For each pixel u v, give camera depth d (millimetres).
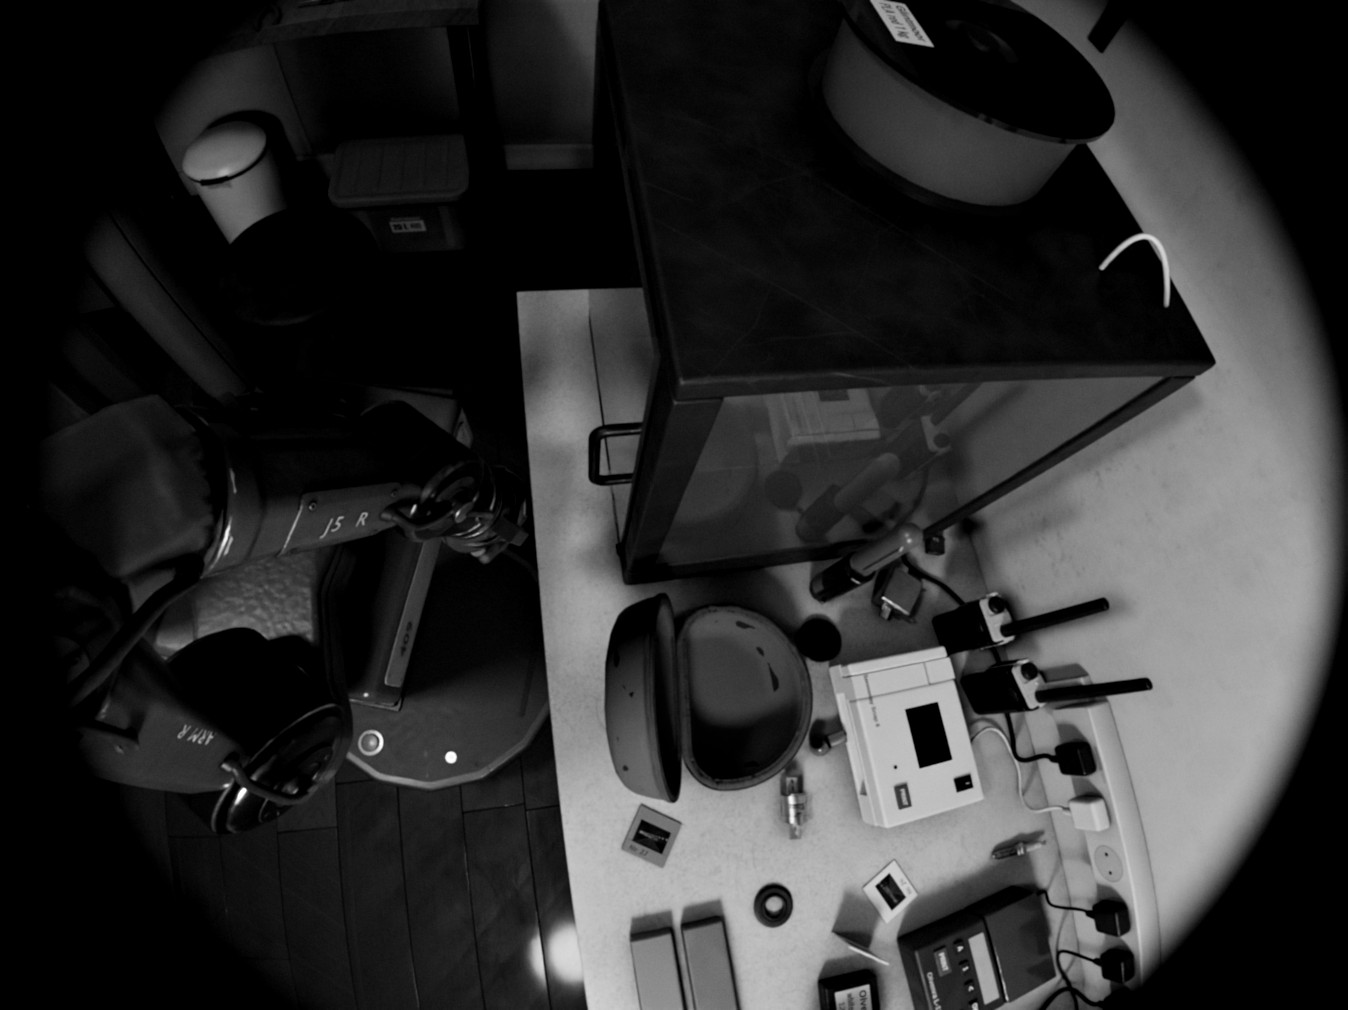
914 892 627
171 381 1491
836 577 661
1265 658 424
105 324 1515
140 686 180
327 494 234
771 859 621
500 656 1156
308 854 1155
